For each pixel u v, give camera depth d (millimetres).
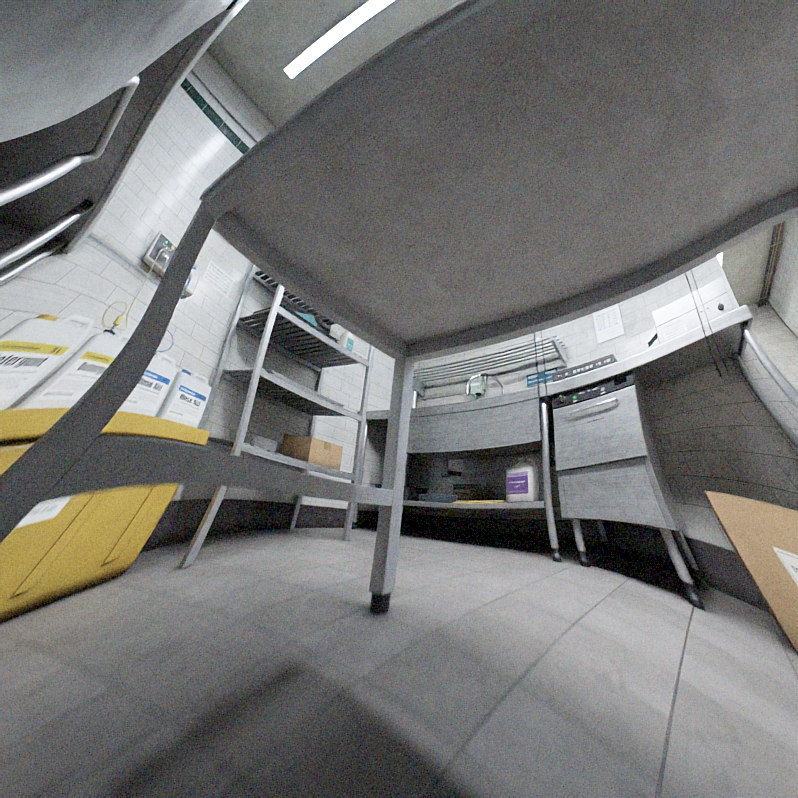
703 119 615
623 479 1256
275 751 399
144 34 254
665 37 525
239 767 389
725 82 556
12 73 168
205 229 752
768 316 4638
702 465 1503
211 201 753
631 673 600
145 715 470
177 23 322
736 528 1072
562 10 522
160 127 1955
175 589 802
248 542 1167
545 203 771
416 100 637
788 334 4364
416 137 684
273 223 855
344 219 829
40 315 1036
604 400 1588
